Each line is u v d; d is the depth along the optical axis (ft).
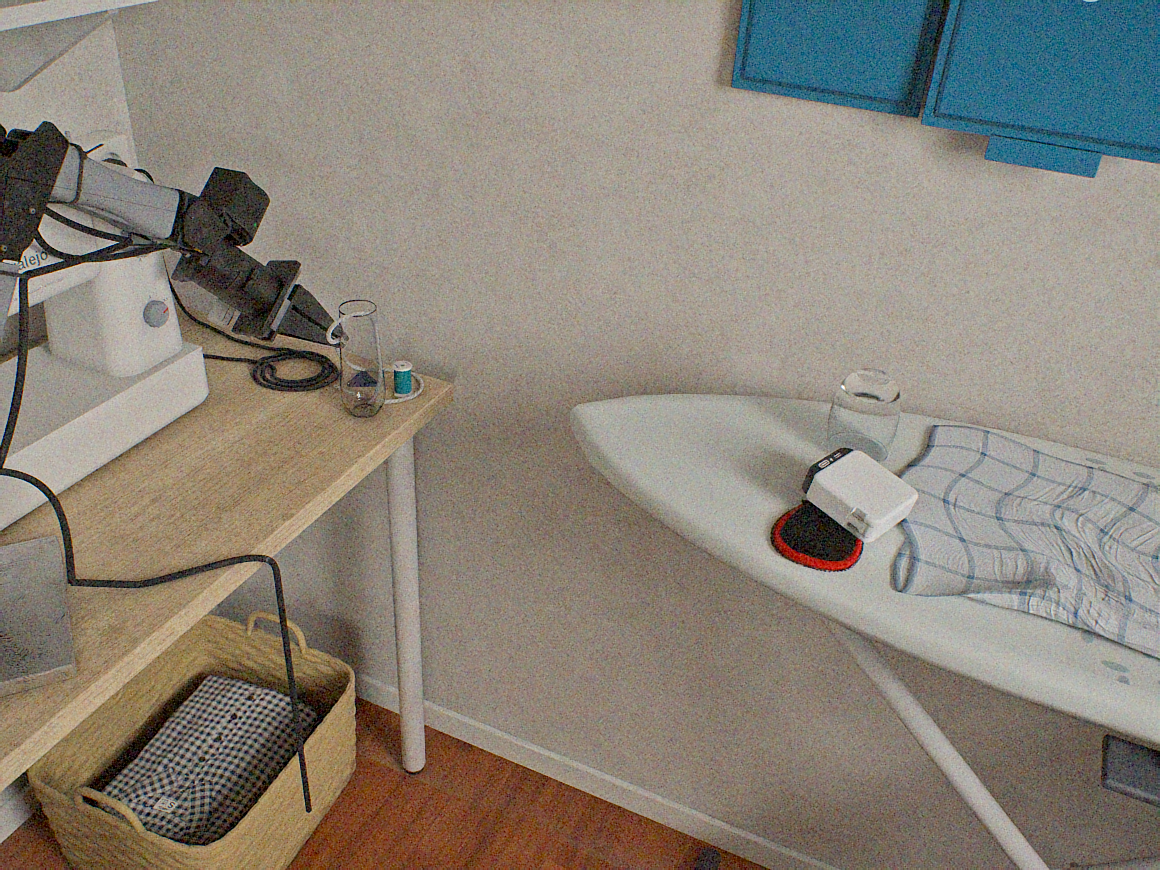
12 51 4.083
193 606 3.318
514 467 4.891
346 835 5.476
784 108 3.560
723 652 4.891
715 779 5.338
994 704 4.377
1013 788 4.548
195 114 4.685
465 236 4.378
